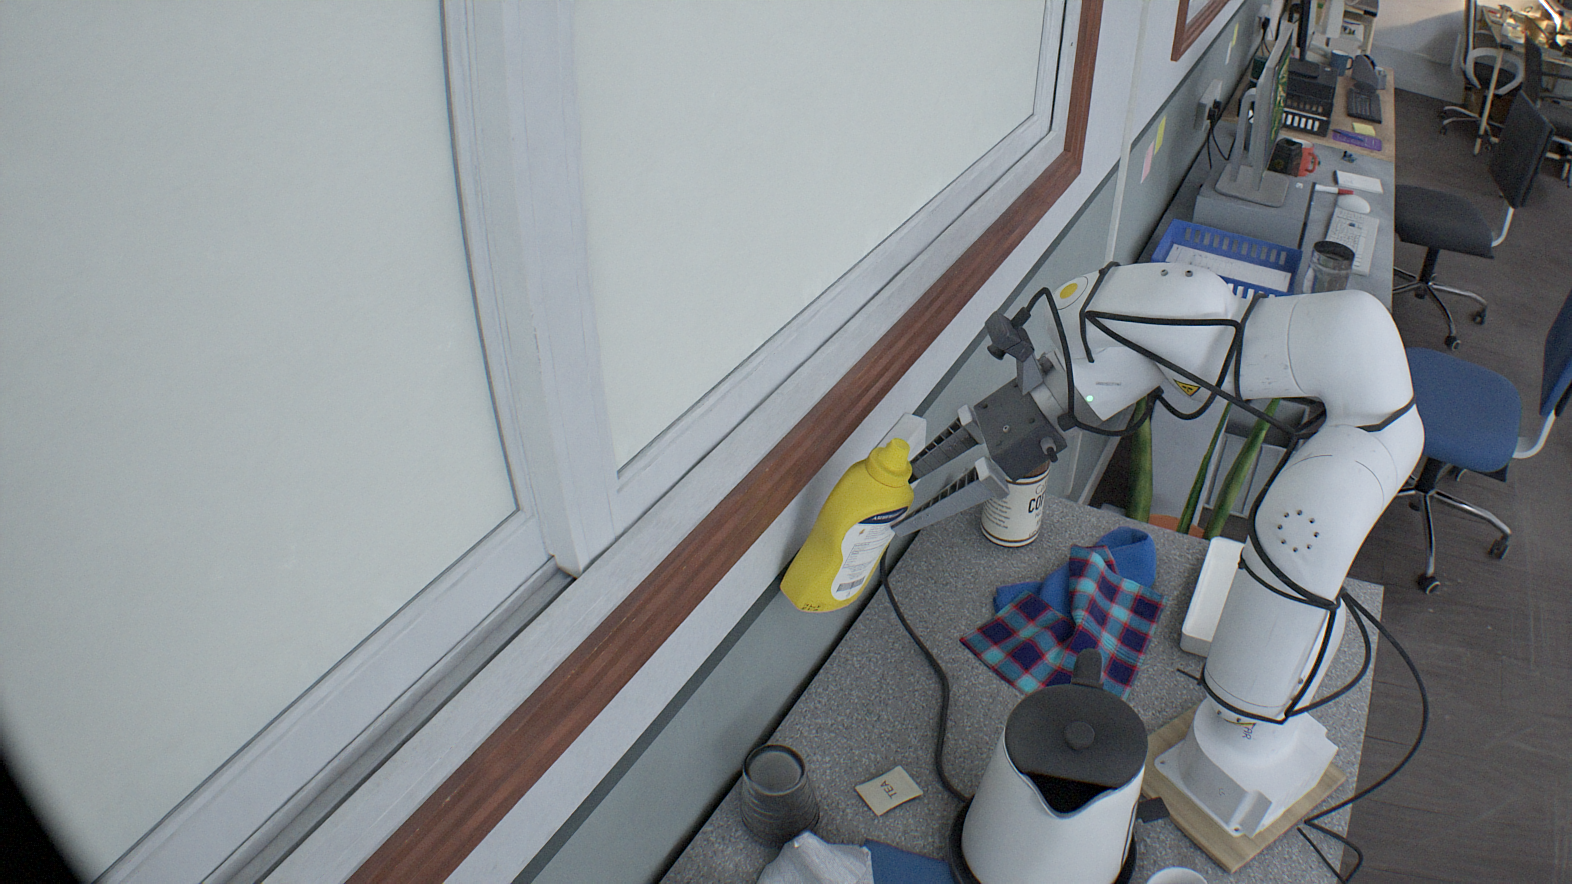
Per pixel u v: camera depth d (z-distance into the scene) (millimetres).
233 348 380
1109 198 1948
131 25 294
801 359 895
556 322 564
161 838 311
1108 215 1979
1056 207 1569
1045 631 1086
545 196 532
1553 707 1981
